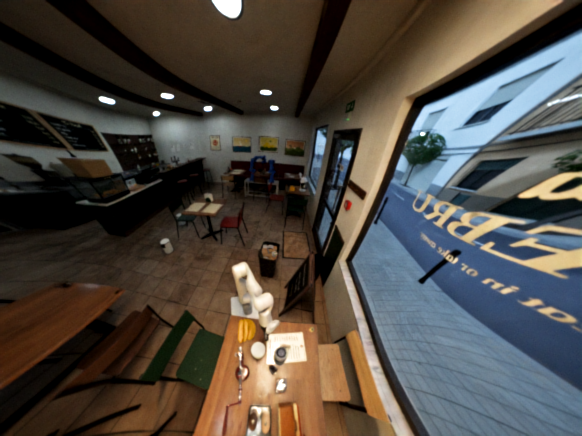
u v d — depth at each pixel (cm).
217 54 118.3
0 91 269.7
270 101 303.2
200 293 199.0
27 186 277.8
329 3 64.0
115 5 97.6
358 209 140.6
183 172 465.7
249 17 84.3
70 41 143.9
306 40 95.7
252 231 336.2
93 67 175.5
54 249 239.1
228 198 482.2
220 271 236.3
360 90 132.0
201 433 61.2
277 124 477.0
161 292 190.5
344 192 176.8
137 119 441.5
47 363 126.2
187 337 147.9
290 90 212.8
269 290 214.3
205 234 314.8
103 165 223.5
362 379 82.1
